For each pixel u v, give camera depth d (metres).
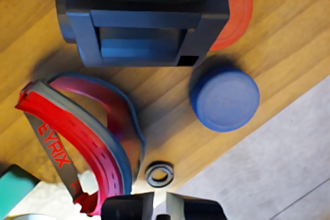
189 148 0.297
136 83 0.254
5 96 0.238
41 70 0.234
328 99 1.109
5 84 0.234
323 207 1.404
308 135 1.174
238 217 1.324
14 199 0.249
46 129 0.247
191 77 0.261
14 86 0.236
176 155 0.298
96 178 0.206
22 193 0.258
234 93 0.235
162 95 0.264
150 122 0.275
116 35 0.106
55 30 0.222
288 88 0.286
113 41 0.108
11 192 0.250
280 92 0.286
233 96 0.236
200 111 0.237
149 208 0.201
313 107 1.113
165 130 0.282
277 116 1.101
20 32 0.218
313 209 1.397
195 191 1.201
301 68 0.278
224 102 0.237
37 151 0.267
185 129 0.285
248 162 1.181
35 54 0.228
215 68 0.243
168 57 0.120
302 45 0.267
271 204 1.325
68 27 0.114
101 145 0.195
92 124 0.188
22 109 0.197
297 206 1.365
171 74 0.256
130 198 0.167
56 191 0.291
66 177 0.270
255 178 1.230
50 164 0.275
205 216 0.160
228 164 1.166
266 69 0.271
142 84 0.256
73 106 0.184
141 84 0.255
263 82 0.277
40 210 0.298
